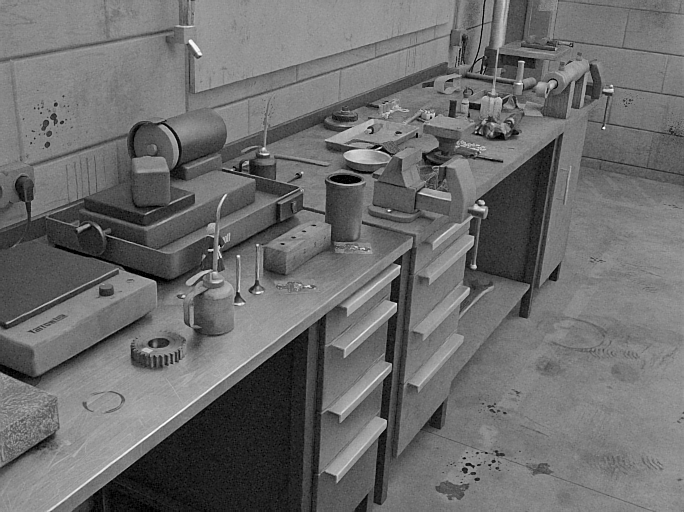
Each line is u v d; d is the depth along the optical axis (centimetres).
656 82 545.5
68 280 162.5
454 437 289.7
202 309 161.6
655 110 551.5
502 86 385.4
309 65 297.8
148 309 167.1
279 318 171.4
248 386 204.8
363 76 336.3
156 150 210.2
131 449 130.4
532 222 361.2
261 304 176.6
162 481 232.8
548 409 308.3
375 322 203.1
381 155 267.3
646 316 381.0
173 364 153.2
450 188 216.1
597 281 412.9
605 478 273.4
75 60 201.9
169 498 231.9
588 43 558.4
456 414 302.4
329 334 189.6
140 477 236.9
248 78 266.8
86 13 201.5
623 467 279.2
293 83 291.9
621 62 552.0
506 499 261.5
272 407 203.1
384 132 302.7
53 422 131.3
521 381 325.0
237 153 267.6
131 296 161.6
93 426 135.0
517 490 265.7
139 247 182.8
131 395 143.6
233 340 162.3
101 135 215.5
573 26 559.2
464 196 215.5
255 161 237.2
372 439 220.2
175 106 238.6
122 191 198.3
